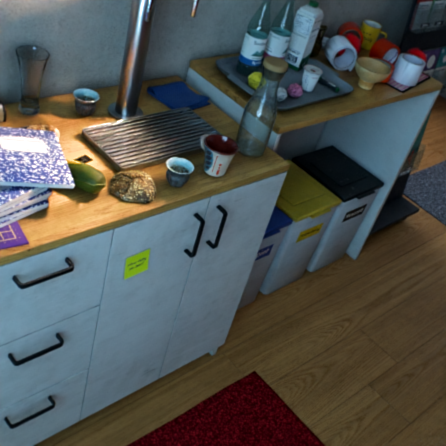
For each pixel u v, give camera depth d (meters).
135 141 1.780
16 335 1.555
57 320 1.628
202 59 2.221
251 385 2.404
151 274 1.790
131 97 1.860
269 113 2.034
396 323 2.867
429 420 2.486
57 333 1.660
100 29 1.873
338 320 2.793
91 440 2.084
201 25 2.132
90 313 1.707
